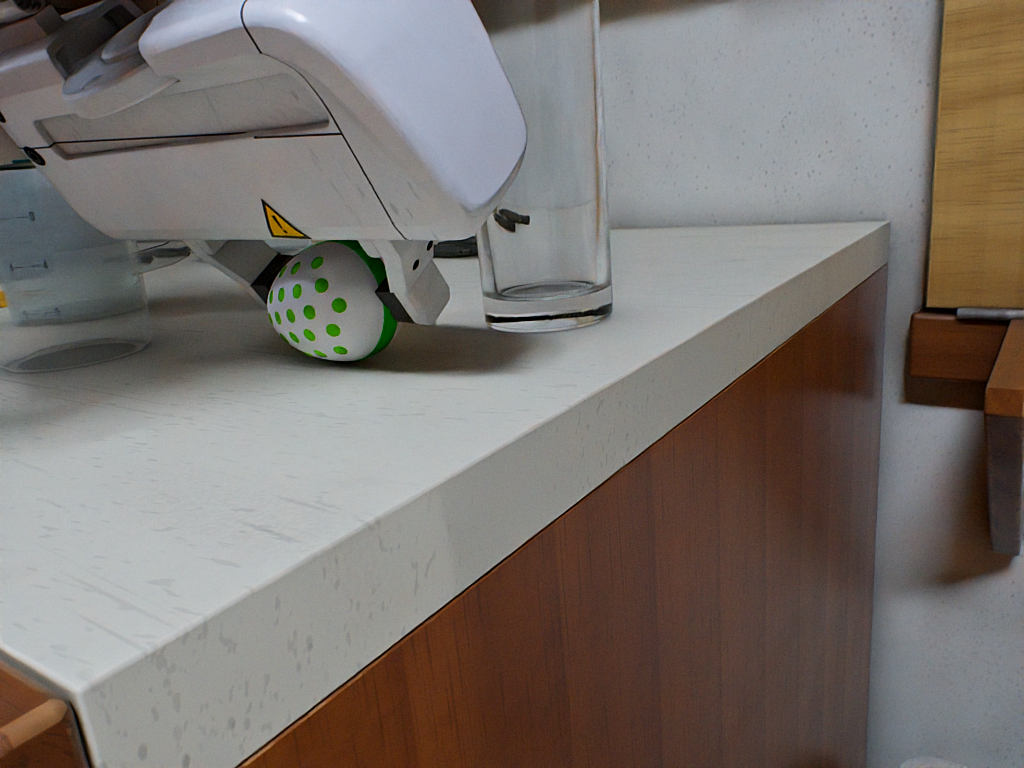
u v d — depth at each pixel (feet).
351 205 0.722
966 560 2.017
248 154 0.736
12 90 0.845
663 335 0.958
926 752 2.222
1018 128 1.617
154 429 0.768
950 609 2.074
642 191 2.235
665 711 0.984
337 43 0.556
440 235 0.698
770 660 1.364
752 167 2.046
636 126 2.192
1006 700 2.058
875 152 1.876
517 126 0.692
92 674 0.382
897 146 1.847
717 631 1.120
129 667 0.391
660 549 0.925
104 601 0.450
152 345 1.190
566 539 0.740
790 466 1.358
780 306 1.227
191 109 0.736
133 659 0.394
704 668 1.089
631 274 1.445
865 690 2.206
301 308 0.892
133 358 1.108
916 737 2.226
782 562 1.371
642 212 2.253
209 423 0.771
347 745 0.523
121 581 0.471
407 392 0.815
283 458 0.655
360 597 0.521
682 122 2.116
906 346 1.957
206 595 0.446
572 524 0.747
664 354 0.885
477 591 0.629
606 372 0.821
